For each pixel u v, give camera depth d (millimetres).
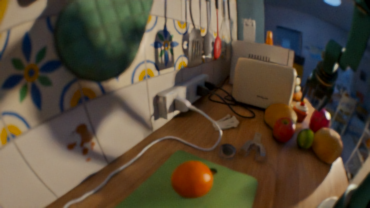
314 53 2434
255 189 177
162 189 196
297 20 2390
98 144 219
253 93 453
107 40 130
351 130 1050
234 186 192
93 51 120
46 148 127
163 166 245
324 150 176
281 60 516
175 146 310
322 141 191
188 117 432
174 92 347
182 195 183
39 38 89
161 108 345
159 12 264
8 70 57
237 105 507
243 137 327
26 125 95
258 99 448
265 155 238
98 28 115
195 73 489
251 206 150
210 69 611
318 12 1516
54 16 95
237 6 888
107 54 136
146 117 324
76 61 107
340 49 92
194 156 269
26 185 79
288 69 347
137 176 227
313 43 2331
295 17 2388
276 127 283
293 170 196
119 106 248
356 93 1396
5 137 58
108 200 169
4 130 57
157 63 308
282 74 363
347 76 2936
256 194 174
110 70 147
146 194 185
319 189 122
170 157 267
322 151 181
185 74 431
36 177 102
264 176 206
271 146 281
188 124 395
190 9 272
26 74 86
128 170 239
